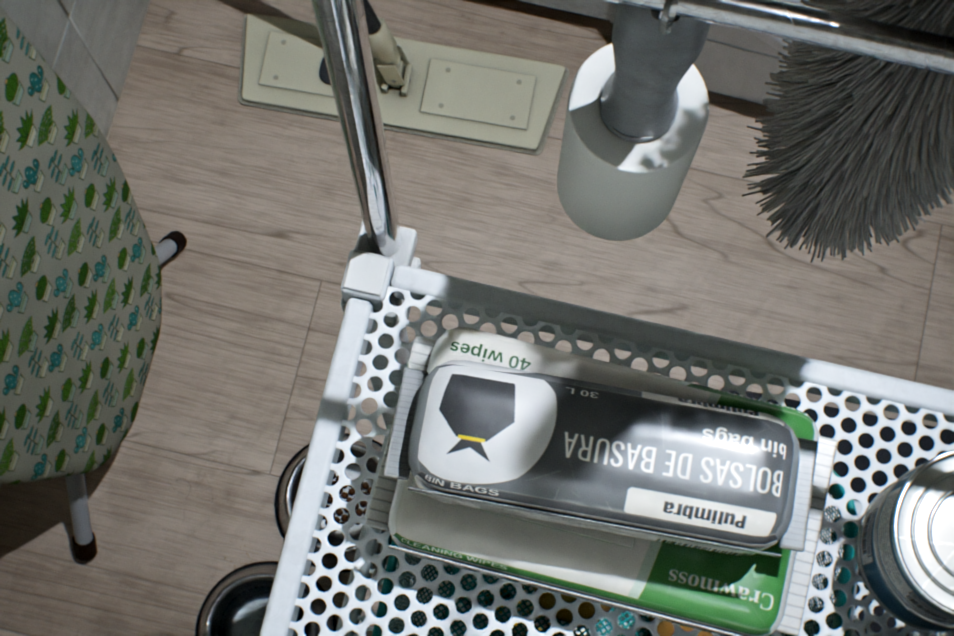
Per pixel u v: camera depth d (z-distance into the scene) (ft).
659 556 2.140
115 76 6.380
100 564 6.058
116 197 4.994
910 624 2.251
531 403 2.007
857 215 2.110
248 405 6.203
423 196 6.405
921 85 1.654
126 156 6.449
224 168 6.435
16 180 4.247
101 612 6.016
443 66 6.480
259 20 6.543
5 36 4.011
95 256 4.921
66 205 4.615
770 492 1.982
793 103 1.957
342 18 1.596
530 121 6.435
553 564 2.141
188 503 6.113
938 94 1.581
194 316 6.289
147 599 6.027
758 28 1.416
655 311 6.289
